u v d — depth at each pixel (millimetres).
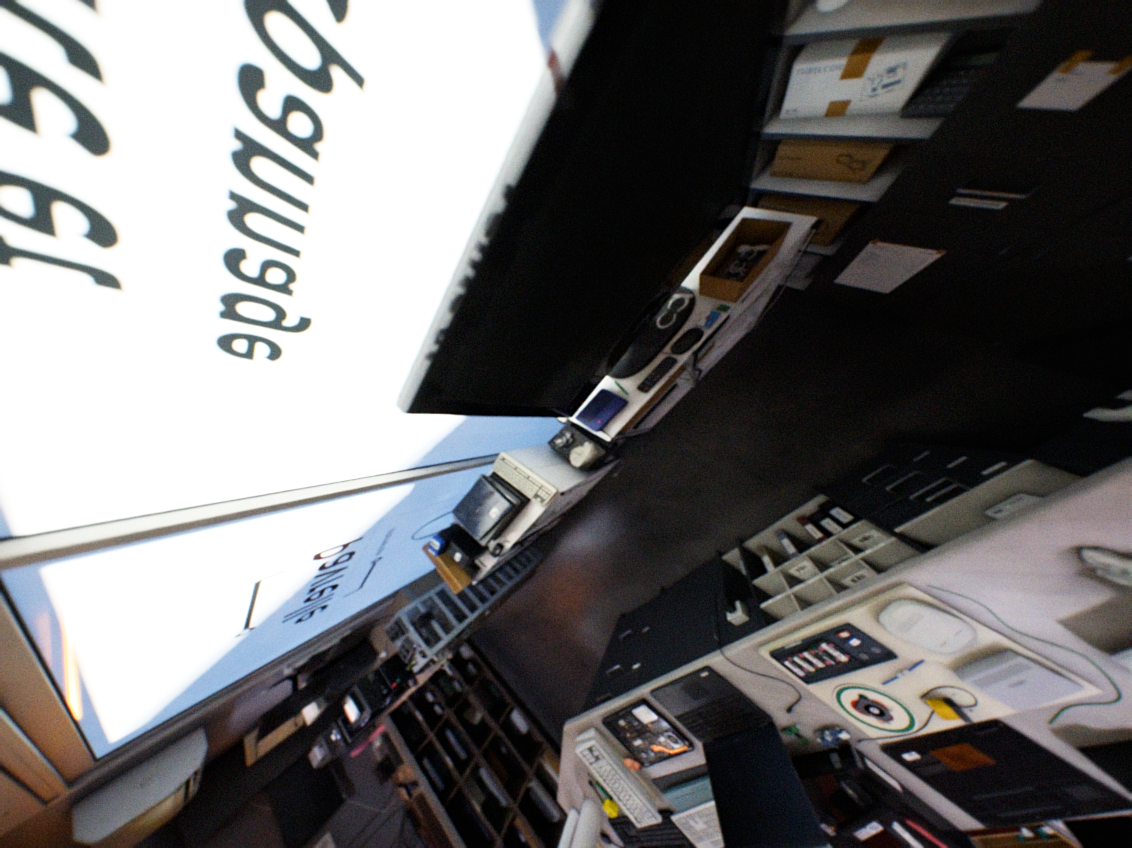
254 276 400
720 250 678
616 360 853
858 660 729
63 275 303
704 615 1238
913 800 695
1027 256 729
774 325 1462
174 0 245
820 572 947
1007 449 993
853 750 753
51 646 554
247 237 370
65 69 237
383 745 2175
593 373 807
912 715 690
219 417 498
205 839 1684
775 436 1503
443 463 1142
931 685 670
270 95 308
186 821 1588
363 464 837
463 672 2876
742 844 724
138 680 800
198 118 290
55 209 275
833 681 764
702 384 1657
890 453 1178
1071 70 442
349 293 494
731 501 1636
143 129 276
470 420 1056
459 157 459
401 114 382
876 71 575
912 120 615
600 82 269
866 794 708
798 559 1084
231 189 335
